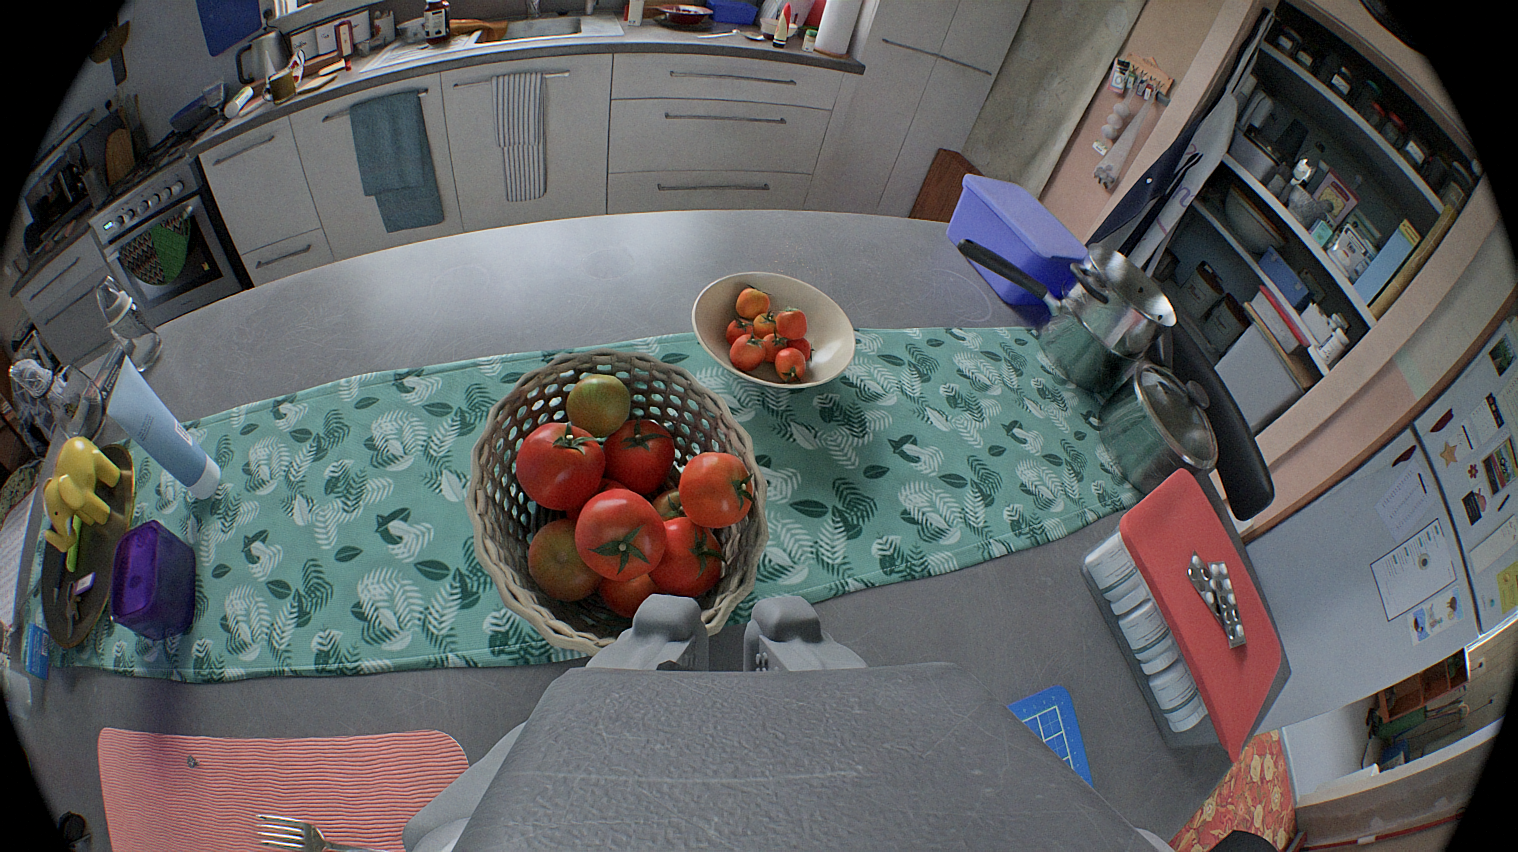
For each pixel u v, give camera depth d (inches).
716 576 13.16
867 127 62.85
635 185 60.63
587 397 14.34
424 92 37.93
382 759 10.41
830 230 27.29
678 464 17.20
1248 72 25.12
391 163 42.63
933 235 29.81
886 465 19.17
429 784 10.48
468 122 44.38
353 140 38.89
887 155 68.01
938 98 59.93
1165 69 33.32
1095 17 37.84
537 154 50.55
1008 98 57.45
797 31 56.08
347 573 12.89
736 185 65.33
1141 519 15.84
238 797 7.84
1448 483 17.33
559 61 42.35
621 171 58.09
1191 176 37.12
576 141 52.18
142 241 27.18
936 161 69.27
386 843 9.14
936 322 24.67
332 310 18.00
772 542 16.63
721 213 26.16
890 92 58.07
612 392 14.54
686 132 55.91
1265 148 29.13
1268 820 43.14
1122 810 13.25
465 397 17.11
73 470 7.33
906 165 70.37
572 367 15.07
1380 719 56.61
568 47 40.59
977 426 21.32
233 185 33.22
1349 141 22.86
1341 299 36.31
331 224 46.11
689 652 4.68
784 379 19.16
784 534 16.86
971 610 16.70
